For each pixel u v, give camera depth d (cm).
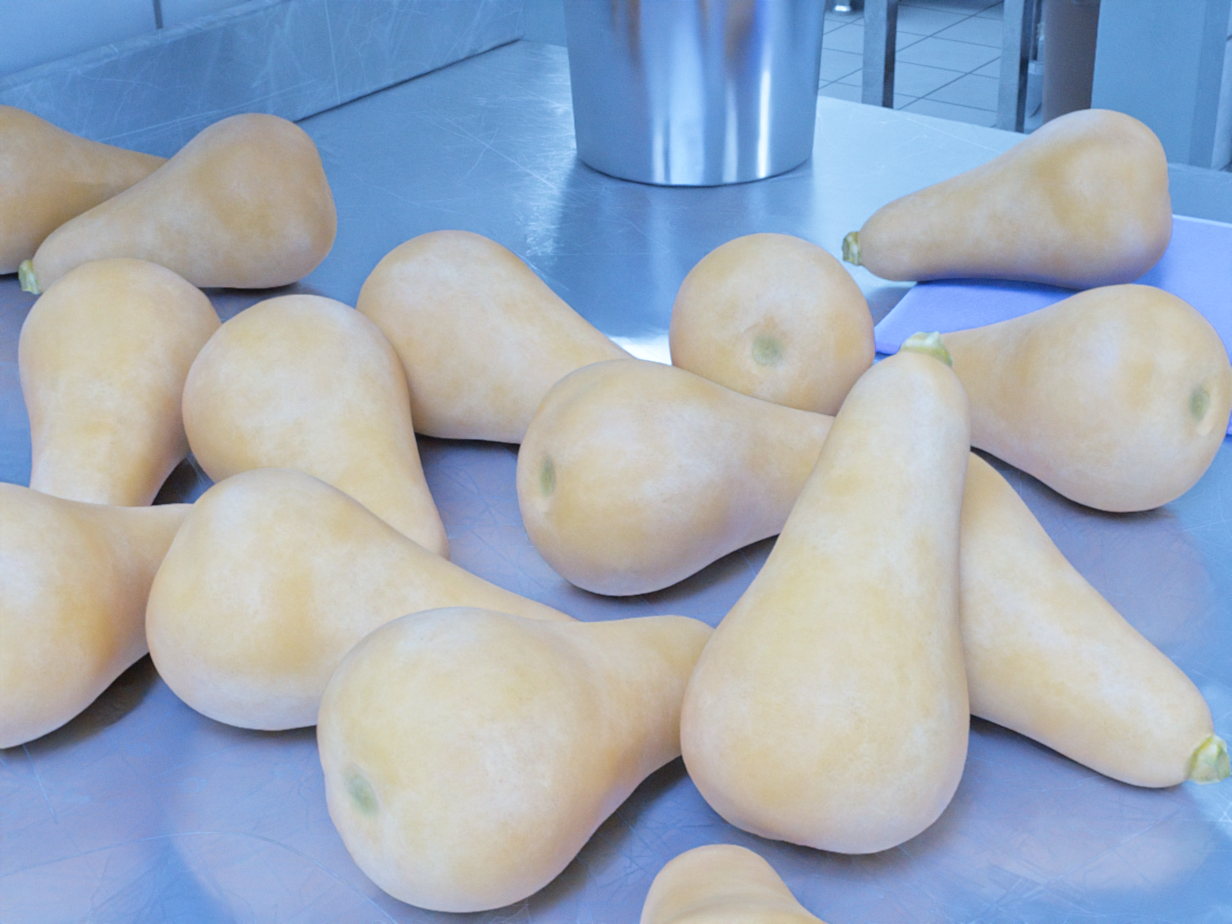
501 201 87.7
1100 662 48.4
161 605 49.7
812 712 43.3
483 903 43.8
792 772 43.4
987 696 49.6
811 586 44.8
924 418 46.0
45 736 52.4
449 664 43.2
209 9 96.5
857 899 46.0
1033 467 61.2
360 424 58.4
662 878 42.4
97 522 52.0
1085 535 60.6
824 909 45.7
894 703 43.6
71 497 58.0
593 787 44.3
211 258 76.0
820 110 98.2
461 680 43.0
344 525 50.3
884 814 43.9
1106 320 58.9
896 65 417.3
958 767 45.2
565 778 43.3
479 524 62.0
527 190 88.8
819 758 43.2
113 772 50.9
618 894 46.3
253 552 49.0
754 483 56.6
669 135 87.5
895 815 44.0
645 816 48.9
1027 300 76.0
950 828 48.2
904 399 46.2
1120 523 61.3
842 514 45.6
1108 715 48.1
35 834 48.7
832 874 46.8
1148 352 58.3
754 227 84.2
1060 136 73.5
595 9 86.5
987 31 438.8
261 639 48.7
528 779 42.7
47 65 86.4
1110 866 46.9
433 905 44.1
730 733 44.1
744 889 39.4
